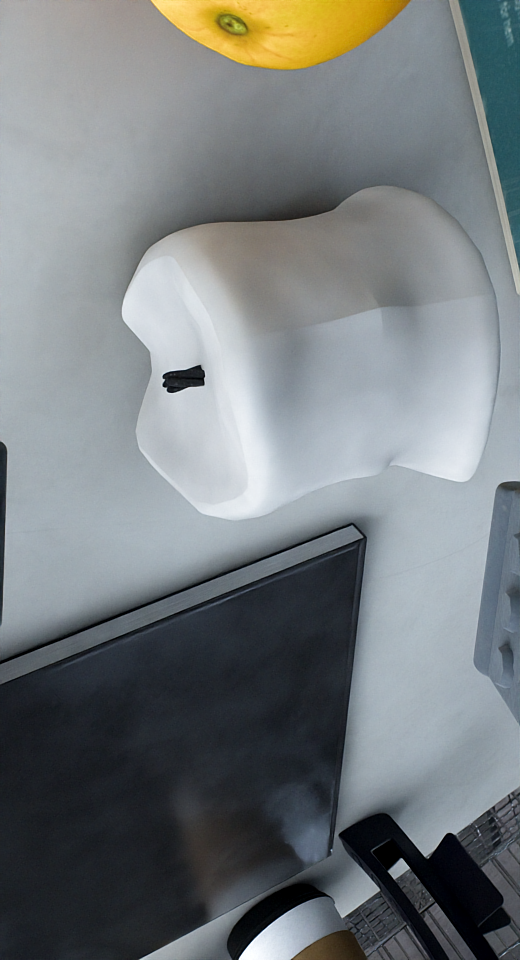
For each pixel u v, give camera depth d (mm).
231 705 350
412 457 229
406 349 203
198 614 309
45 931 375
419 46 238
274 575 318
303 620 343
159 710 328
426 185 266
